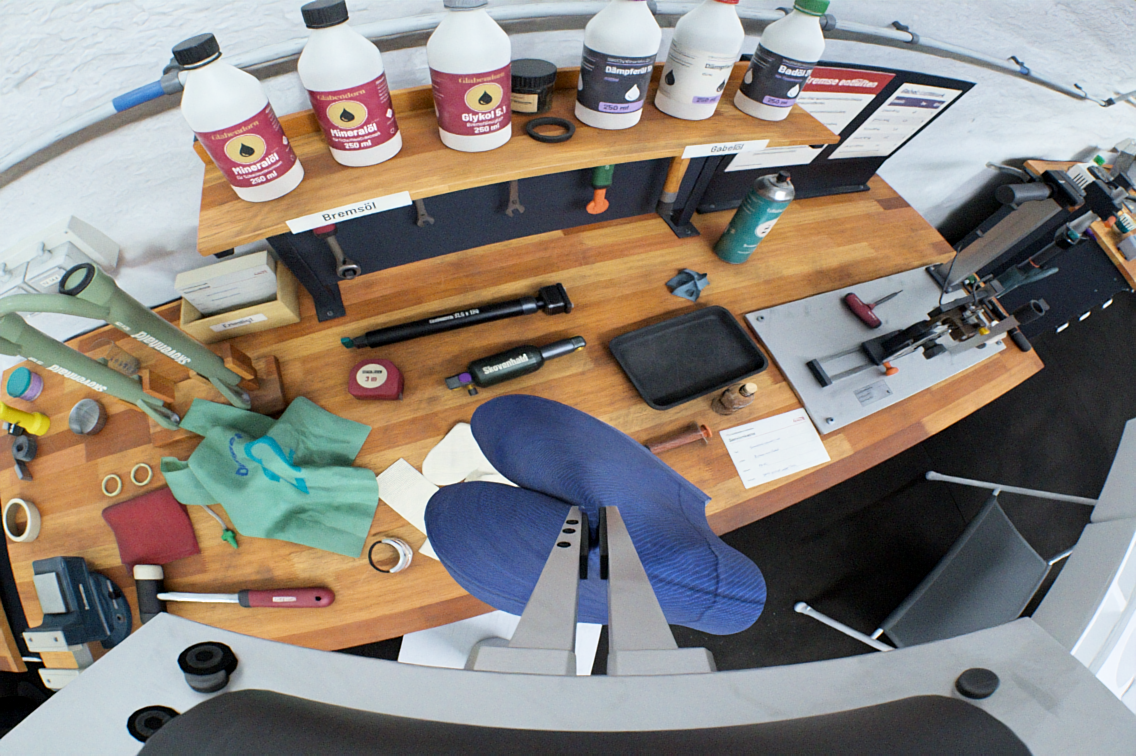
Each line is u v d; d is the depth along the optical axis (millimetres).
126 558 502
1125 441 703
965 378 740
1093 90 710
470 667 66
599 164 400
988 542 1149
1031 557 1121
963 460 1535
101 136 361
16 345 311
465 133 360
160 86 300
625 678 51
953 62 635
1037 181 495
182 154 465
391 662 53
